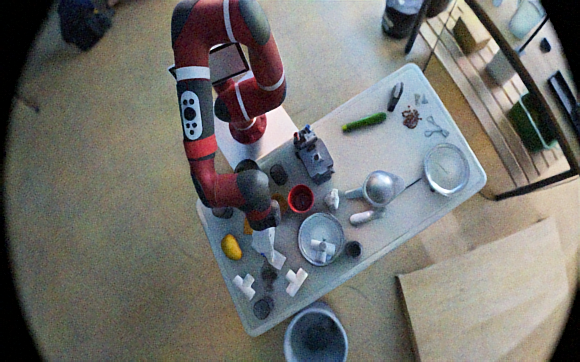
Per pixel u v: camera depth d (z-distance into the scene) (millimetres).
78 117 2271
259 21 619
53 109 2341
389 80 1183
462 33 1643
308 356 1541
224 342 1785
